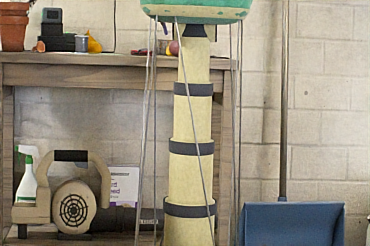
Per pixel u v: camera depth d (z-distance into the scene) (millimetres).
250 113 3200
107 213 2874
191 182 2396
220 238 2830
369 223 3106
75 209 2832
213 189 3153
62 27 2903
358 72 3233
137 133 3160
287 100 3090
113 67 2750
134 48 3129
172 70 2772
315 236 3100
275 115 3212
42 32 2886
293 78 3207
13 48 2748
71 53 2795
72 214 2832
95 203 2864
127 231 3030
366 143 3263
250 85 3191
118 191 3051
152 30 3131
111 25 3112
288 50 3097
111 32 3115
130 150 3163
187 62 2391
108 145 3152
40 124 3116
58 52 2775
